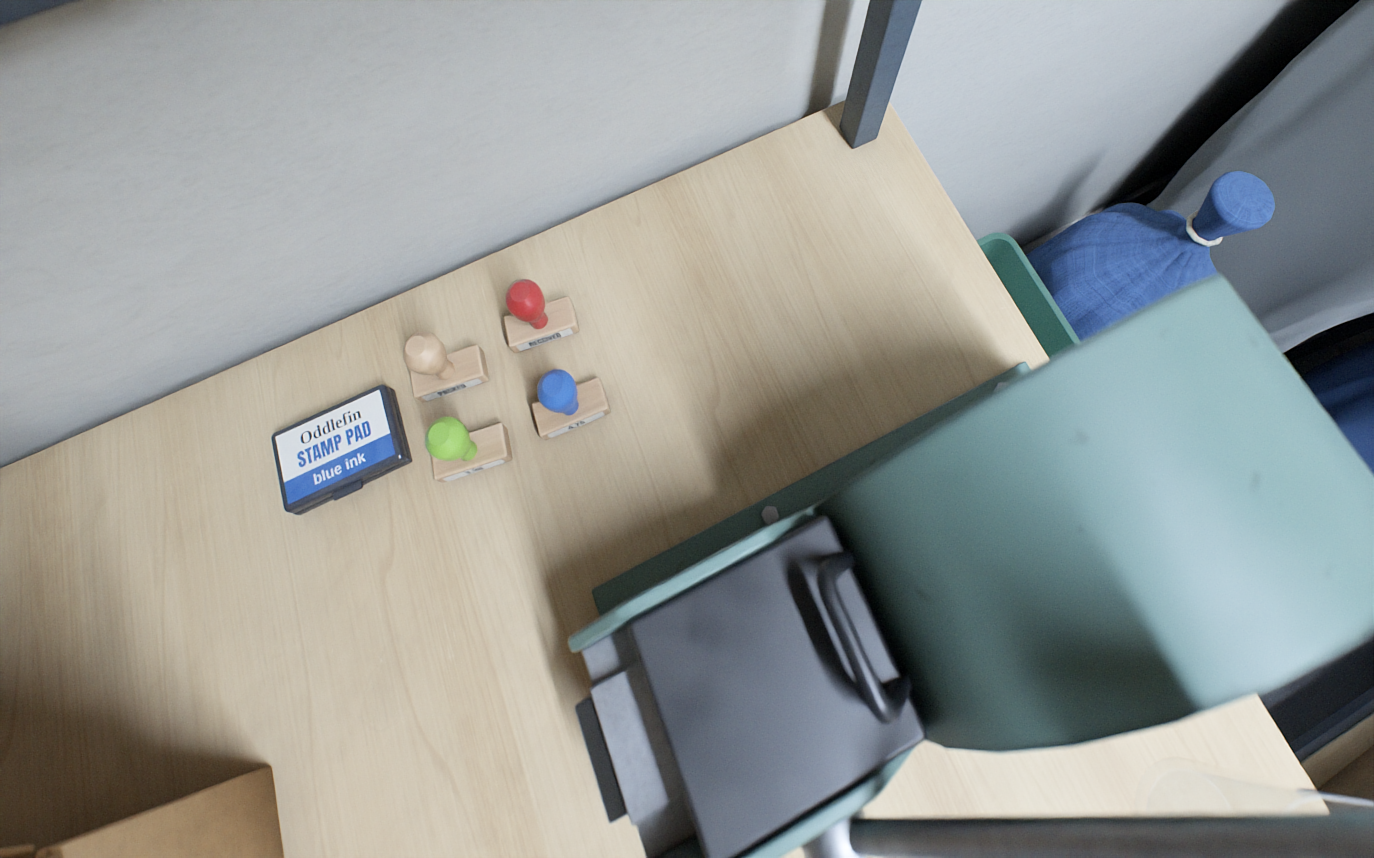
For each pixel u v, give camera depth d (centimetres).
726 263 52.0
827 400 48.1
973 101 73.2
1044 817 19.4
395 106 39.2
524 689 41.9
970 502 23.1
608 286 51.5
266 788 39.5
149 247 39.6
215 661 42.7
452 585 44.1
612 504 45.8
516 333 48.2
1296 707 119.9
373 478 46.1
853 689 26.9
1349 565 19.2
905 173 54.7
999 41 64.9
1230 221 82.3
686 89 49.8
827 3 49.0
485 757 40.7
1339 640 18.4
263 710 41.7
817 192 54.2
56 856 27.4
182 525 45.6
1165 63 89.9
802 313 50.5
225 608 43.8
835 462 46.0
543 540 45.0
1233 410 20.8
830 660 27.3
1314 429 21.4
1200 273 94.0
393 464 45.6
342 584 44.2
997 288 51.0
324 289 50.0
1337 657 122.6
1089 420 21.2
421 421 48.0
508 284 51.6
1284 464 20.3
